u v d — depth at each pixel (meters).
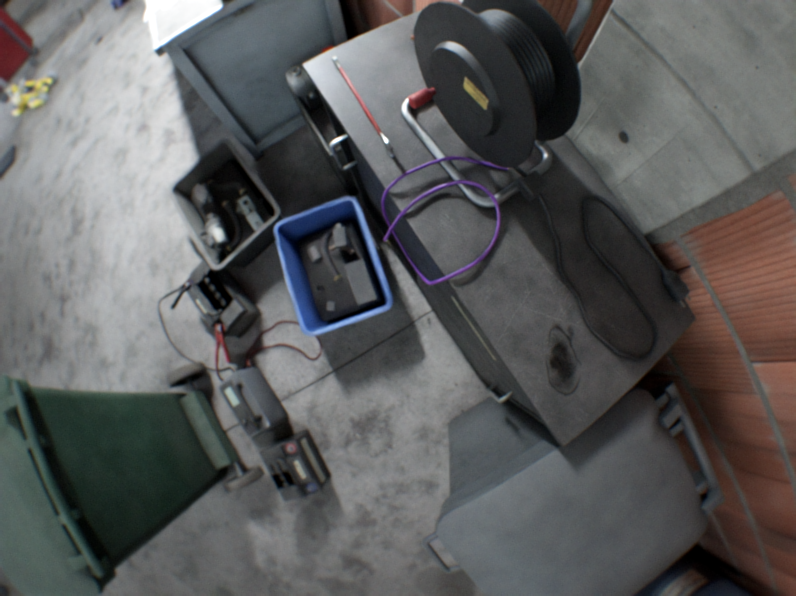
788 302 0.337
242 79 1.263
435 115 0.650
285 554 1.102
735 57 0.267
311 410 1.339
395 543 1.146
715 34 0.274
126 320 1.426
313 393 1.362
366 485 1.238
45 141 1.800
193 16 0.869
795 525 0.331
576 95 0.408
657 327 0.528
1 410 0.363
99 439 0.637
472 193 0.584
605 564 0.412
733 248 0.416
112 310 1.438
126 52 2.026
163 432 0.961
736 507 0.576
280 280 1.510
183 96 1.843
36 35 2.352
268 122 1.576
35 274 1.476
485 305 0.545
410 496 1.224
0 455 0.314
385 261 1.539
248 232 1.414
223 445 1.161
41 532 0.272
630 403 0.537
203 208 1.447
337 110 0.655
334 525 1.169
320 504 1.201
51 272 1.486
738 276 0.424
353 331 1.447
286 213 1.606
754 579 0.486
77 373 1.312
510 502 0.480
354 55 0.699
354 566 1.098
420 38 0.488
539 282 0.556
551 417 0.489
